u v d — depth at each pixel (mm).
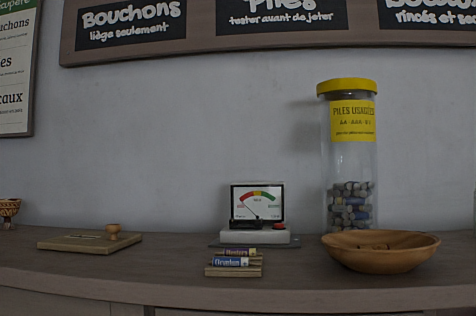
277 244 670
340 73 823
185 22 843
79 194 919
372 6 775
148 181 889
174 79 887
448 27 744
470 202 764
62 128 934
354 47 820
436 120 784
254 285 437
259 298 420
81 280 458
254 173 848
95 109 919
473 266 452
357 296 402
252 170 849
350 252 447
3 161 965
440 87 784
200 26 838
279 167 839
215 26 832
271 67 850
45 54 953
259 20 815
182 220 872
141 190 891
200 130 872
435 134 783
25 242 677
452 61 780
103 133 913
